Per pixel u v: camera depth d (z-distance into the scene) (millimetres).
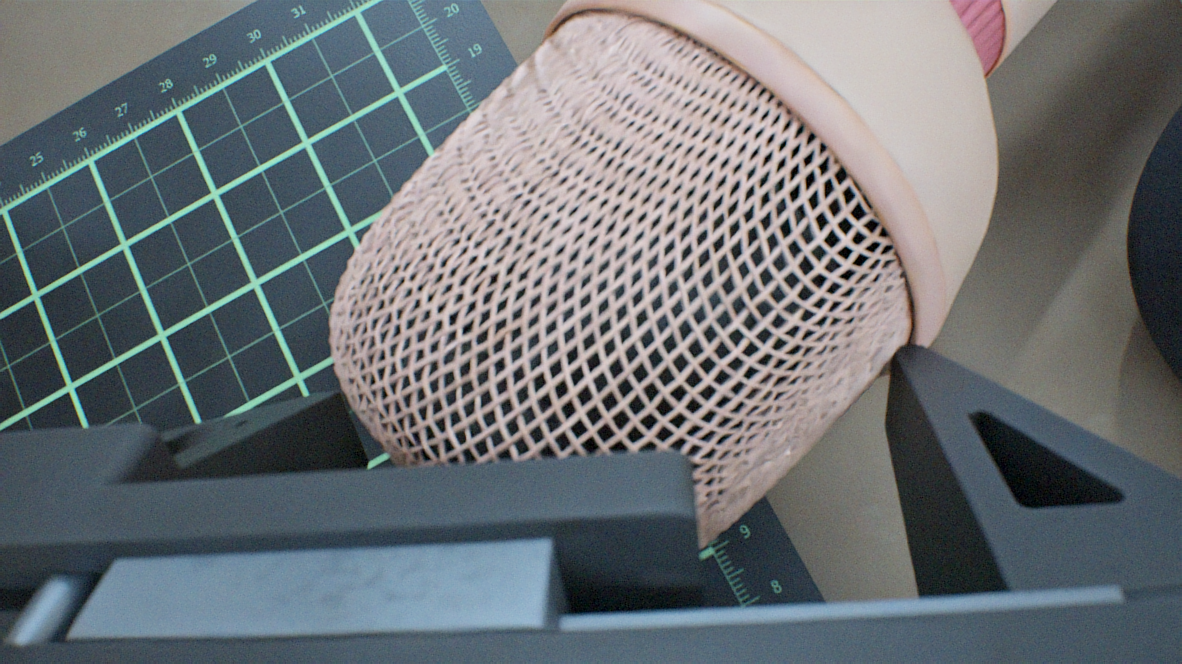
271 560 66
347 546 65
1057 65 175
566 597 68
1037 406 99
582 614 69
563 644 52
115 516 69
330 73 188
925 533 106
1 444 81
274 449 104
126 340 180
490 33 186
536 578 60
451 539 64
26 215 188
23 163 191
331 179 183
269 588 63
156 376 178
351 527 64
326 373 175
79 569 69
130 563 68
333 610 61
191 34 196
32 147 192
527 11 189
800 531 163
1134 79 173
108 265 184
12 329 184
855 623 51
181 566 67
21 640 65
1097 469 89
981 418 101
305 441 113
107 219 186
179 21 197
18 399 180
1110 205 169
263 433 102
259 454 100
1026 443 96
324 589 62
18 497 73
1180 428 160
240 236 182
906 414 111
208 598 63
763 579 160
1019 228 170
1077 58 175
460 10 188
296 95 188
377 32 189
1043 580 78
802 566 159
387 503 66
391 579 62
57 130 192
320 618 60
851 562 161
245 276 181
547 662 52
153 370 179
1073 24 177
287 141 186
